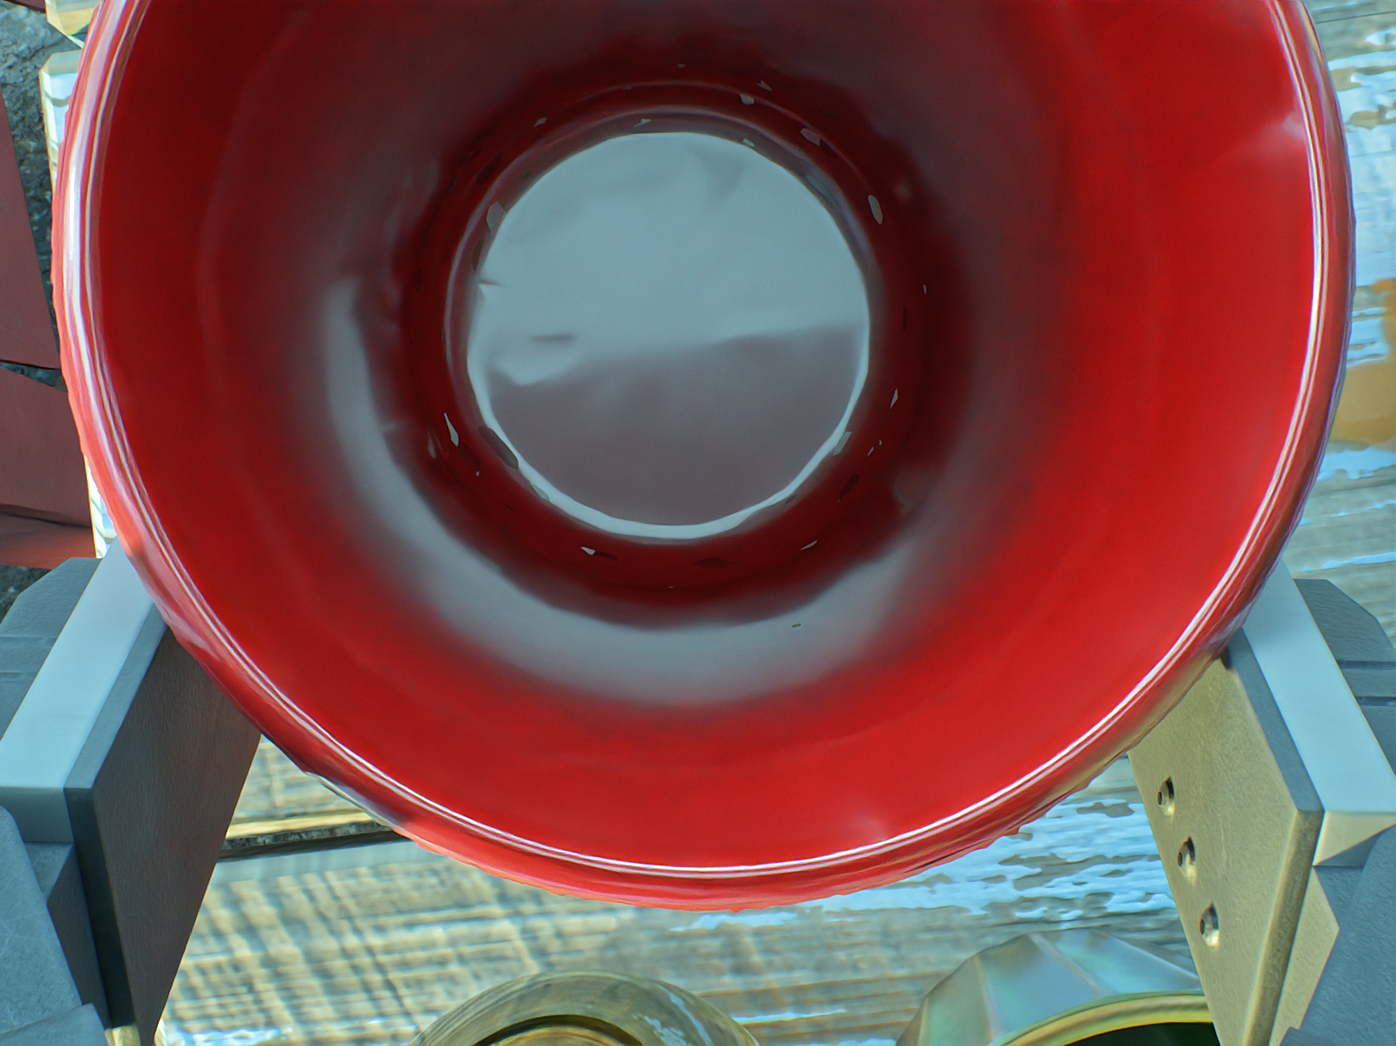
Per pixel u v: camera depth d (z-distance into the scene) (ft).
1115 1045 0.967
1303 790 0.338
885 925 1.003
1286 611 0.391
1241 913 0.365
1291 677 0.369
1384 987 0.289
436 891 1.020
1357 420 0.993
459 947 1.018
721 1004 1.007
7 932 0.297
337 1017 1.021
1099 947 0.895
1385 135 0.998
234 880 1.028
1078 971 0.779
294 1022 1.023
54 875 0.333
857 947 1.003
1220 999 0.379
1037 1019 0.727
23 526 2.113
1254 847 0.358
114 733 0.349
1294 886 0.342
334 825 1.034
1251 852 0.359
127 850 0.357
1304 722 0.356
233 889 1.028
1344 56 1.001
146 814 0.369
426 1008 1.018
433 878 1.020
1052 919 0.997
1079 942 0.929
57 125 1.048
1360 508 0.993
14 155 2.233
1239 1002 0.366
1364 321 0.996
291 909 1.025
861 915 1.004
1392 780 0.341
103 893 0.348
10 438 2.065
